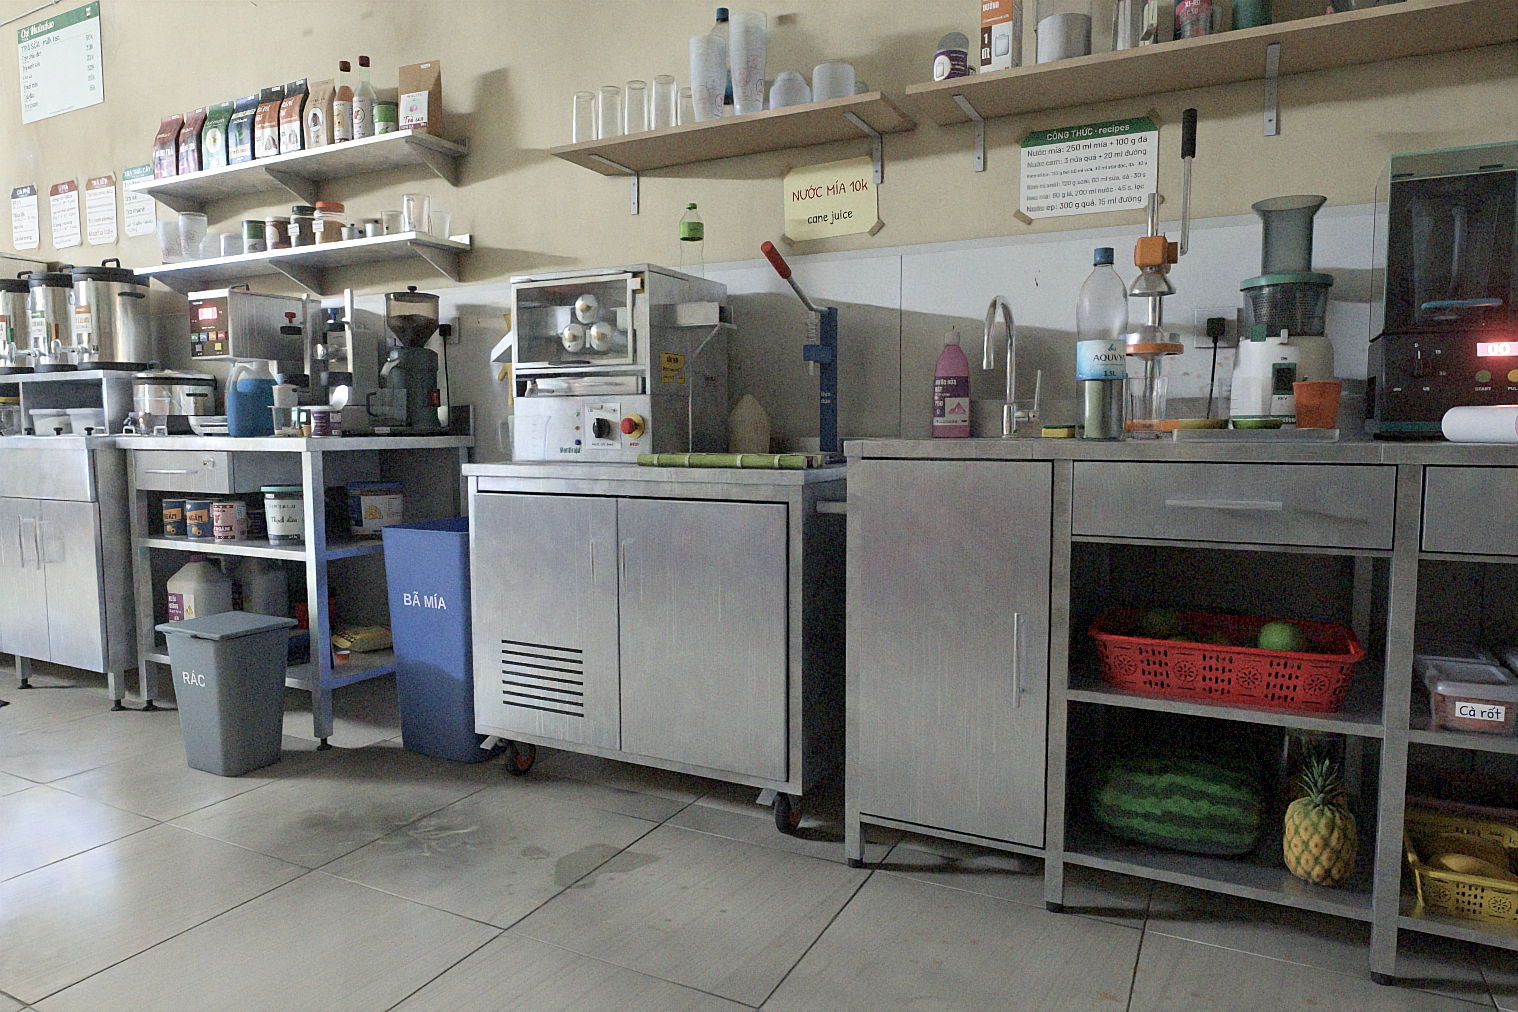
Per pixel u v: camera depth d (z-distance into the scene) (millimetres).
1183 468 1558
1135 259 1913
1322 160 1954
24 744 2650
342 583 3384
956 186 2301
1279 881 1589
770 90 2505
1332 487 1464
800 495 1904
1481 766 1895
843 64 2408
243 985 1503
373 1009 1441
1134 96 2099
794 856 1951
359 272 3249
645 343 2218
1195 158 2060
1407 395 1649
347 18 3189
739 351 2590
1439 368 1637
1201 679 1610
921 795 1808
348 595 3375
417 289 3132
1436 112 1861
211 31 3512
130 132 3780
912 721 1806
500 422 2995
